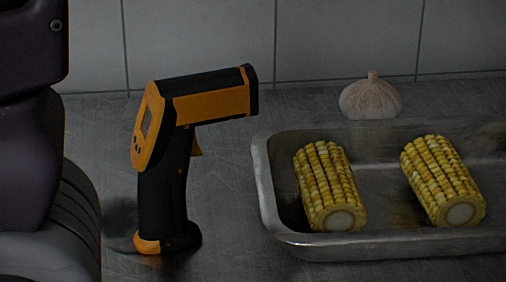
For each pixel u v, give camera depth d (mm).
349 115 961
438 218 823
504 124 921
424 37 1046
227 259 815
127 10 988
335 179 826
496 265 812
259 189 828
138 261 812
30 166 411
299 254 798
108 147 949
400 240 775
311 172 843
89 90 1032
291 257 818
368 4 1017
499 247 808
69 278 433
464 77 1080
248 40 1023
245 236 840
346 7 1016
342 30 1030
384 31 1037
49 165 413
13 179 411
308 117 997
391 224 853
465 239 799
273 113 1003
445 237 778
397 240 775
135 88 1037
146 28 1001
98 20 990
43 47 395
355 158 921
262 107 1012
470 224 834
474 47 1061
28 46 391
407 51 1053
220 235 841
